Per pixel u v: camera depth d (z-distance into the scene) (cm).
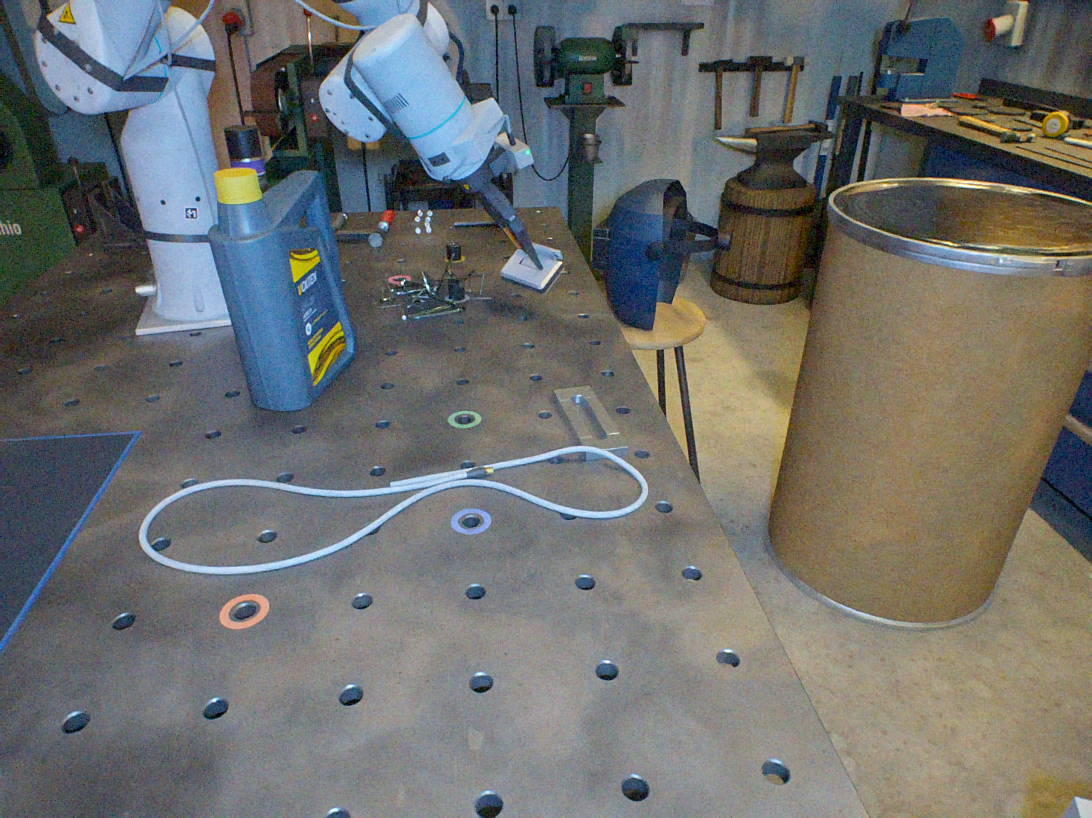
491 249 149.0
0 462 83.9
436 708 56.4
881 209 155.5
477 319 119.2
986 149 223.0
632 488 80.5
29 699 57.0
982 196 164.7
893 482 158.9
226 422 91.9
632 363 106.0
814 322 168.4
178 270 113.7
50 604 65.5
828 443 167.4
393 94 94.9
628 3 331.4
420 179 297.3
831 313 159.5
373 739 54.2
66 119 327.8
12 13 306.0
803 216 328.9
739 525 208.0
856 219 152.2
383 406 95.4
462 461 84.8
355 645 61.7
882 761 146.1
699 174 373.9
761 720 55.6
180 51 102.3
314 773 51.9
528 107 348.2
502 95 344.2
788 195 321.0
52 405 95.4
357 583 67.9
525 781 51.4
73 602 65.8
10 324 117.0
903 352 146.5
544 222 165.0
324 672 59.3
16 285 253.7
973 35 306.6
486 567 69.8
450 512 76.8
